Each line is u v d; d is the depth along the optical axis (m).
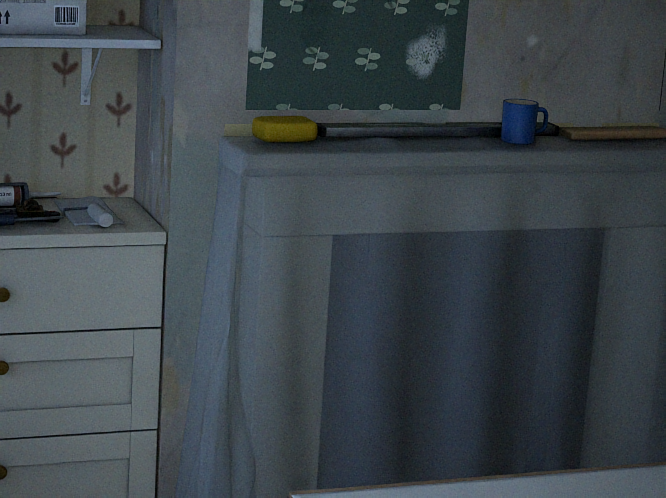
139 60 4.096
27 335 3.836
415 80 3.984
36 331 3.840
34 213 3.861
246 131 3.877
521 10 4.030
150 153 4.018
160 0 3.890
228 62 3.821
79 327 3.872
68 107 4.083
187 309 3.941
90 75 4.008
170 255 3.893
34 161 4.089
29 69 4.028
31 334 3.839
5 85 4.019
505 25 4.026
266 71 3.856
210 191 3.886
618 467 3.018
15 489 3.928
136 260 3.877
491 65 4.041
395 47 3.946
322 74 3.903
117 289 3.879
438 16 3.962
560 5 4.061
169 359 3.958
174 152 3.833
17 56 4.011
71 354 3.882
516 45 4.049
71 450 3.943
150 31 3.986
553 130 4.043
